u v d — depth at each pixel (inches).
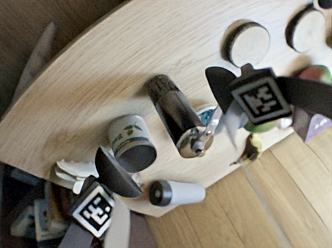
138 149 14.78
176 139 9.46
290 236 24.74
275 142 28.35
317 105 2.22
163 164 19.71
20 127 9.06
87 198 3.19
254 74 2.70
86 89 9.93
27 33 21.03
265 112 3.18
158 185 20.54
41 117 9.51
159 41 9.86
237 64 13.04
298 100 2.61
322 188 25.51
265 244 25.38
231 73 3.91
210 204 29.62
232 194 29.17
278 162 28.75
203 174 25.56
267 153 29.72
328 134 27.75
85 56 8.44
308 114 20.48
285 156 28.72
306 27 12.41
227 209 28.61
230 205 28.69
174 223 30.23
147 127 14.83
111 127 12.69
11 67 23.24
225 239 27.19
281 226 25.56
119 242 2.17
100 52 8.71
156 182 20.75
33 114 9.05
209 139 9.87
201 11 9.35
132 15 7.97
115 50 9.06
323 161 26.70
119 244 2.14
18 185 37.53
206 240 27.90
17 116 8.48
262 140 25.83
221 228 27.90
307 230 24.31
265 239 25.61
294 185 26.90
